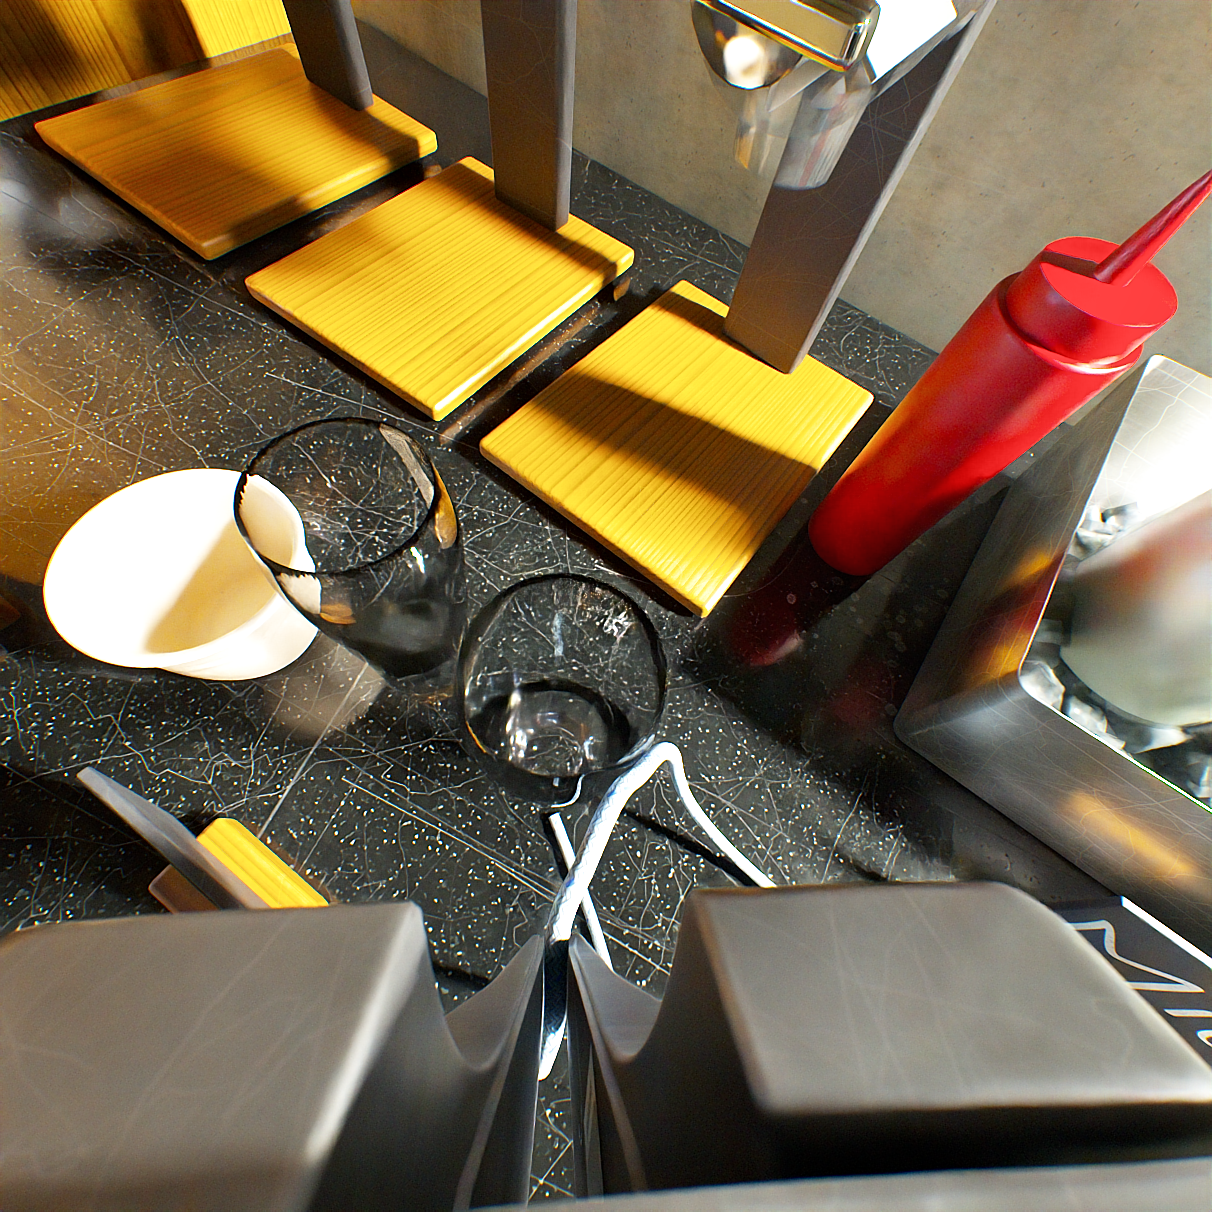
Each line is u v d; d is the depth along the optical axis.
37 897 0.228
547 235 0.421
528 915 0.243
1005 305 0.204
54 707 0.258
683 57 0.415
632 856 0.258
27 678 0.262
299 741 0.263
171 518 0.245
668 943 0.244
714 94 0.418
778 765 0.284
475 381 0.354
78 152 0.397
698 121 0.437
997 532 0.342
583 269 0.408
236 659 0.227
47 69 0.471
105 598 0.227
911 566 0.347
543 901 0.246
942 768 0.288
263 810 0.249
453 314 0.373
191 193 0.394
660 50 0.421
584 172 0.494
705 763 0.280
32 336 0.347
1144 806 0.213
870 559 0.318
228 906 0.171
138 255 0.387
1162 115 0.304
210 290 0.381
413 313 0.369
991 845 0.278
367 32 0.550
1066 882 0.275
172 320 0.366
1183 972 0.204
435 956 0.233
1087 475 0.270
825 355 0.424
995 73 0.328
